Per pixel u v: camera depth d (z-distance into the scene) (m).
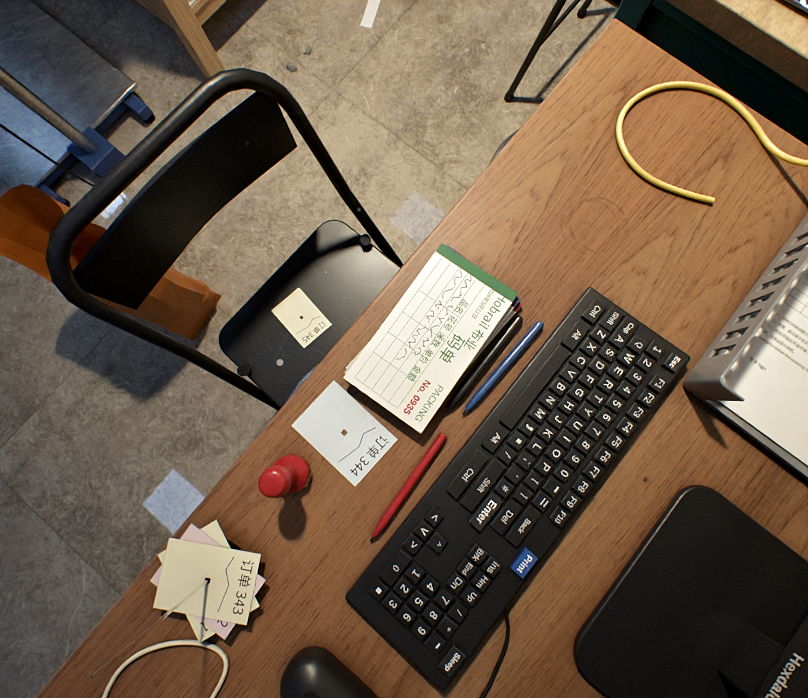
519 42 1.356
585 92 0.503
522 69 1.189
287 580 0.430
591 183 0.486
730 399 0.400
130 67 1.362
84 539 1.157
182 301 1.043
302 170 1.303
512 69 1.343
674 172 0.487
